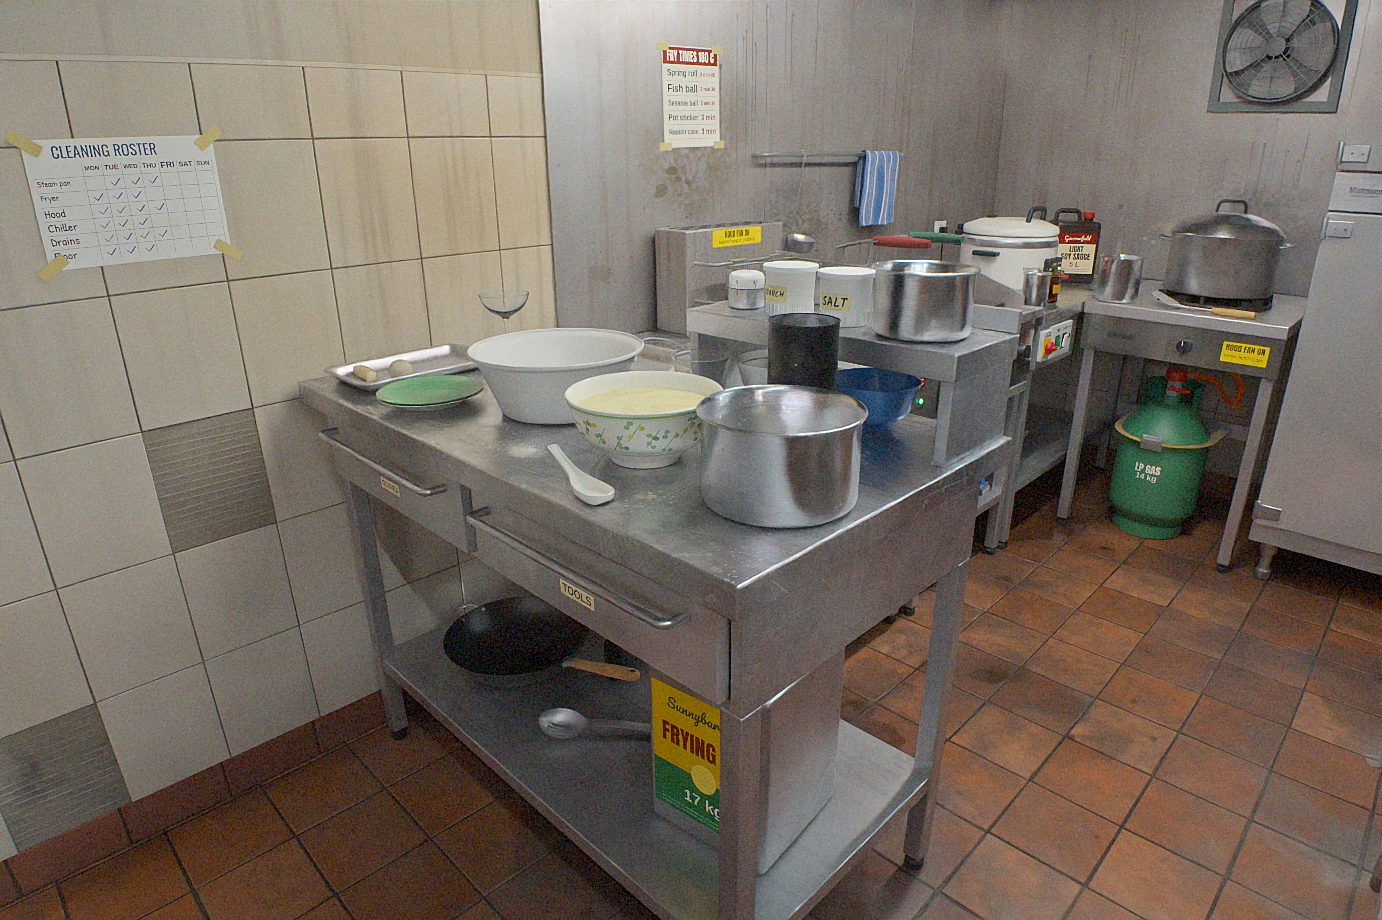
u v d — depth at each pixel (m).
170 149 1.375
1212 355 2.501
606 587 1.056
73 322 1.338
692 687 0.980
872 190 2.787
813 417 1.093
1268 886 1.496
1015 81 3.377
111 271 1.360
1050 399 3.656
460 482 1.213
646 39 2.033
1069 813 1.695
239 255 1.501
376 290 1.714
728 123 2.311
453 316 1.860
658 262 2.207
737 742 0.974
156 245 1.398
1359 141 2.084
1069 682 2.127
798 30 2.420
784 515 0.946
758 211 2.495
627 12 1.971
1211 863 1.555
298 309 1.607
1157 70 2.993
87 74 1.262
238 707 1.716
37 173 1.248
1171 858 1.573
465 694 1.726
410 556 1.935
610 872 1.319
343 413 1.481
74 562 1.426
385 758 1.881
